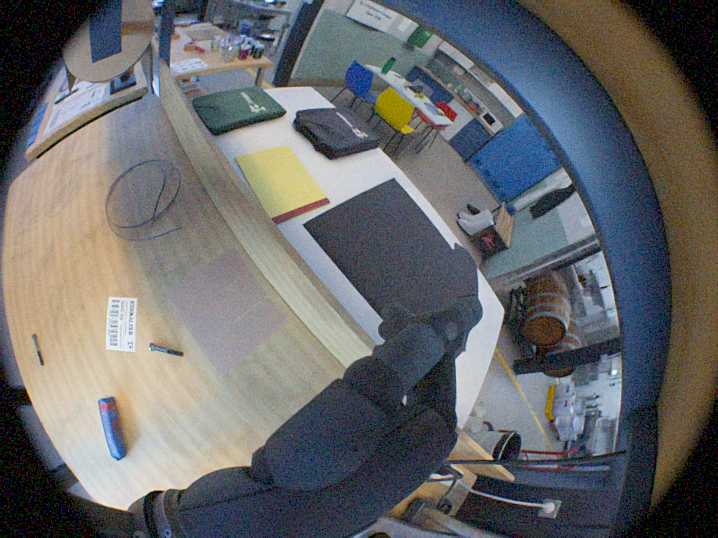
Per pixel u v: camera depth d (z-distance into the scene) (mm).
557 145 60
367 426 51
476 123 3235
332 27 1499
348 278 615
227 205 343
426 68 3392
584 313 3439
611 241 60
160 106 361
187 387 257
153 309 267
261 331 365
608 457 69
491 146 3385
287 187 615
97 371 156
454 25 50
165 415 212
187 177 374
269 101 681
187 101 263
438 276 813
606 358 1205
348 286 610
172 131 373
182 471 178
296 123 739
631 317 61
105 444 103
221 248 377
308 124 710
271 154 628
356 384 60
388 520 235
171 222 331
